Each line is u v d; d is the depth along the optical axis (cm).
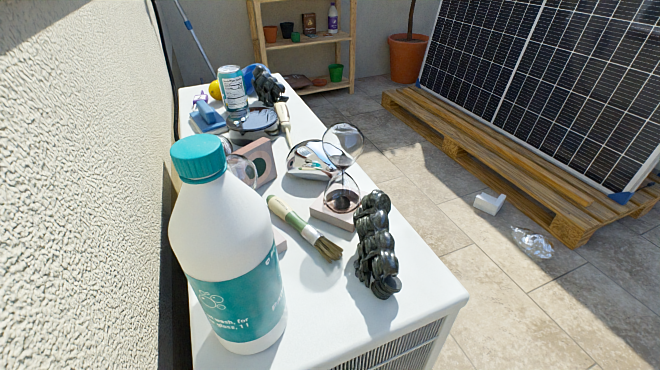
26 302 25.2
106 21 71.8
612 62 143.2
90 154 45.3
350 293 39.8
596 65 149.3
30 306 25.5
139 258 54.3
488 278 132.5
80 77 48.6
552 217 158.1
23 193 28.4
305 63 302.2
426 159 206.5
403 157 208.9
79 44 51.5
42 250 29.0
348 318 37.1
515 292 126.8
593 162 155.7
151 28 148.2
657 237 148.1
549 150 175.3
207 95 89.7
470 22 213.5
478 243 148.2
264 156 55.8
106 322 37.2
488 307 121.9
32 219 28.7
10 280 24.1
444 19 234.5
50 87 38.3
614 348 107.7
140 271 53.1
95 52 58.7
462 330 114.9
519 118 189.7
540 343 110.1
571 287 127.8
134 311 46.1
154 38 150.2
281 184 58.3
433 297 39.1
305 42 255.2
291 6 268.5
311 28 275.2
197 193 22.7
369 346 35.4
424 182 186.8
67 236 33.8
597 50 148.1
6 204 25.8
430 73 255.4
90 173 43.7
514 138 194.3
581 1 151.4
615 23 140.1
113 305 40.1
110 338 37.1
